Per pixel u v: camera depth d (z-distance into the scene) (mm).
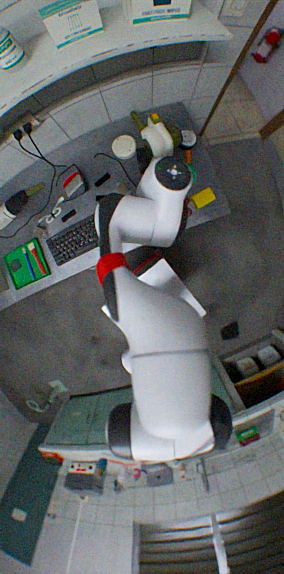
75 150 630
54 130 503
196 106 637
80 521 714
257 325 1744
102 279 252
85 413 1566
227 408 234
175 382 172
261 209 1452
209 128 1261
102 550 447
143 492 999
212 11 138
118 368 1837
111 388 1916
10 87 165
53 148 611
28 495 932
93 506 882
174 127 515
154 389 174
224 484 883
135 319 215
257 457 993
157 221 313
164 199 286
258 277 1613
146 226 314
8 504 744
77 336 1733
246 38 222
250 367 1582
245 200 1433
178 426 155
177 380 173
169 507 813
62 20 87
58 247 711
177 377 175
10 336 1740
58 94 343
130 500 932
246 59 837
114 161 651
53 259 747
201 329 217
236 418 1025
